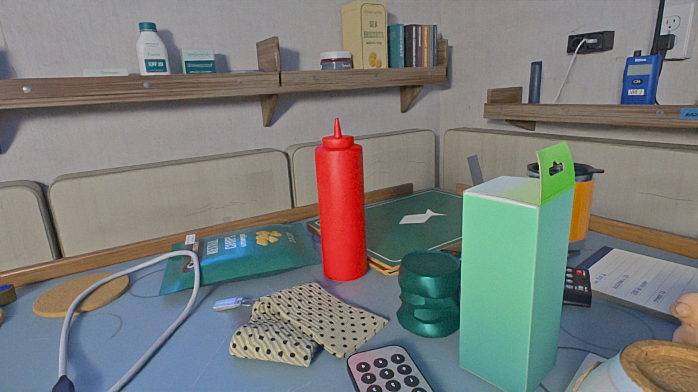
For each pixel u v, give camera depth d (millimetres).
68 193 935
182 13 1063
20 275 500
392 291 442
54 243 966
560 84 1178
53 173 986
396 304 416
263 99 1193
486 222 273
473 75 1441
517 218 255
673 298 388
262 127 1239
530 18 1221
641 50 911
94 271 535
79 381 330
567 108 1003
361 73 1214
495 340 289
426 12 1480
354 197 444
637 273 438
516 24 1264
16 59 909
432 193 770
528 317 265
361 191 452
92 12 963
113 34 993
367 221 634
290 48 1236
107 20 981
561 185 264
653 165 937
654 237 513
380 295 435
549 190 251
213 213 1119
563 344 342
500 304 279
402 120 1523
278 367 332
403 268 363
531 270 256
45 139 964
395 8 1406
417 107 1549
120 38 1002
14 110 925
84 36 964
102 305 444
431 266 361
